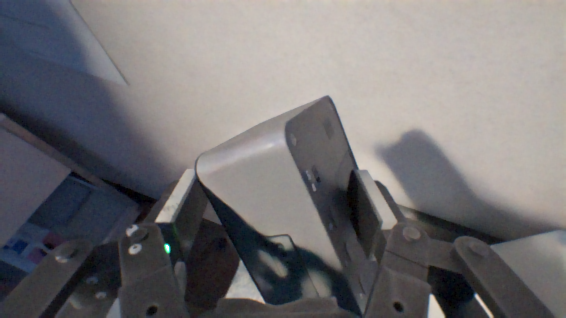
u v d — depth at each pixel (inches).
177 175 29.12
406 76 8.34
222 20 9.06
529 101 7.60
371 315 2.11
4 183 25.92
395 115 9.92
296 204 3.61
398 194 14.97
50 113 26.30
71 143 34.75
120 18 10.81
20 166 26.81
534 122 8.11
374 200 3.80
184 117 16.40
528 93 7.41
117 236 44.79
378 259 3.58
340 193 4.66
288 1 7.64
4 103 29.49
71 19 11.98
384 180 14.22
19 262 41.12
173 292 2.25
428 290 2.32
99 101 19.12
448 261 3.05
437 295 3.21
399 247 2.98
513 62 6.86
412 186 13.72
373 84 9.07
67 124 27.51
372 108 10.04
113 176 45.26
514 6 5.87
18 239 40.53
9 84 23.18
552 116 7.73
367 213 3.86
